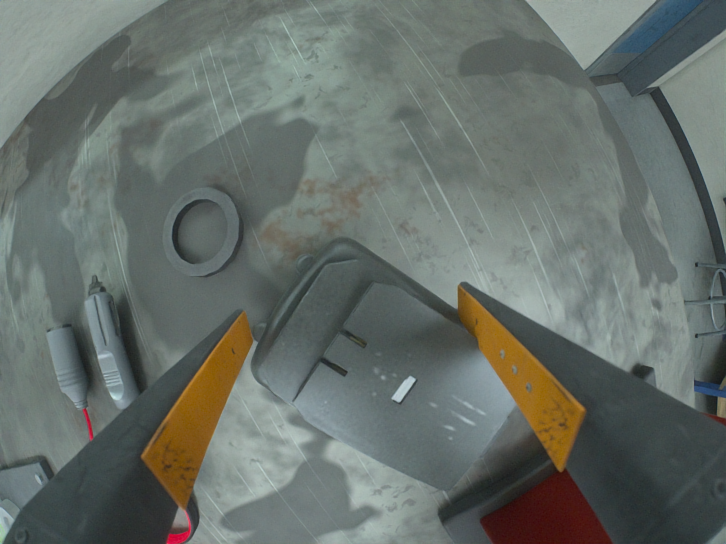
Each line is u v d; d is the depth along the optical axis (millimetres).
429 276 168
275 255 163
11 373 134
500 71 184
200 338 156
